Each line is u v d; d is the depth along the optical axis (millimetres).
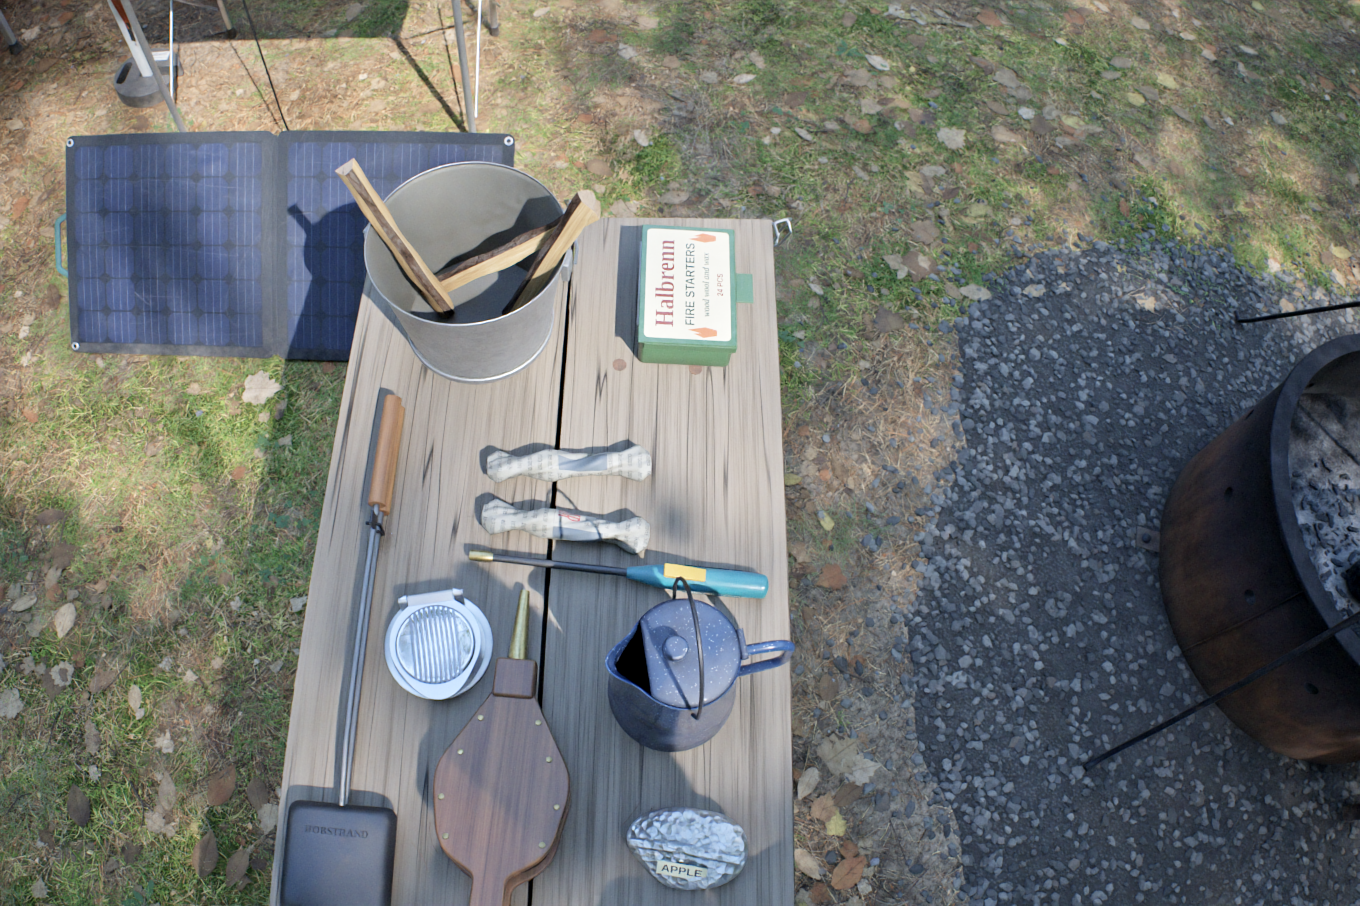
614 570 1052
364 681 996
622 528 1061
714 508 1114
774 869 938
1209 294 2307
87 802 1589
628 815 954
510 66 2484
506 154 1950
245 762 1656
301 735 964
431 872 913
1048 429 2091
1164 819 1710
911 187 2383
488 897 829
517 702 972
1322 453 1843
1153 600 1921
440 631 1005
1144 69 2698
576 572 1069
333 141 1926
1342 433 1866
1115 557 1961
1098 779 1741
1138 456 2077
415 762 962
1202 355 2220
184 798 1617
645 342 1144
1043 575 1933
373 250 1060
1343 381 1863
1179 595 1862
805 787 1714
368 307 1206
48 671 1691
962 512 1984
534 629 1036
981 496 2006
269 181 1939
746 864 939
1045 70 2644
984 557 1943
